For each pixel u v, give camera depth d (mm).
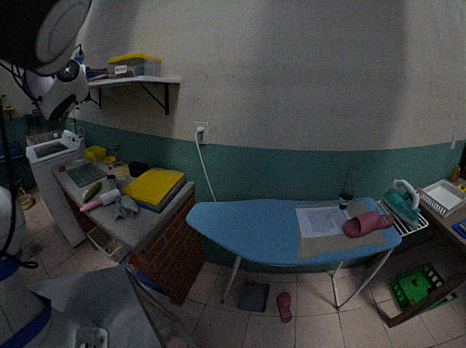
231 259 833
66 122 1227
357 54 549
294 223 481
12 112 676
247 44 663
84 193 495
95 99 974
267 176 704
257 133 694
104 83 572
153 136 840
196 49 722
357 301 287
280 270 754
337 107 598
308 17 585
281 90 650
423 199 353
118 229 377
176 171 781
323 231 410
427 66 422
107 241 804
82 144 917
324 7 559
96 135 1020
